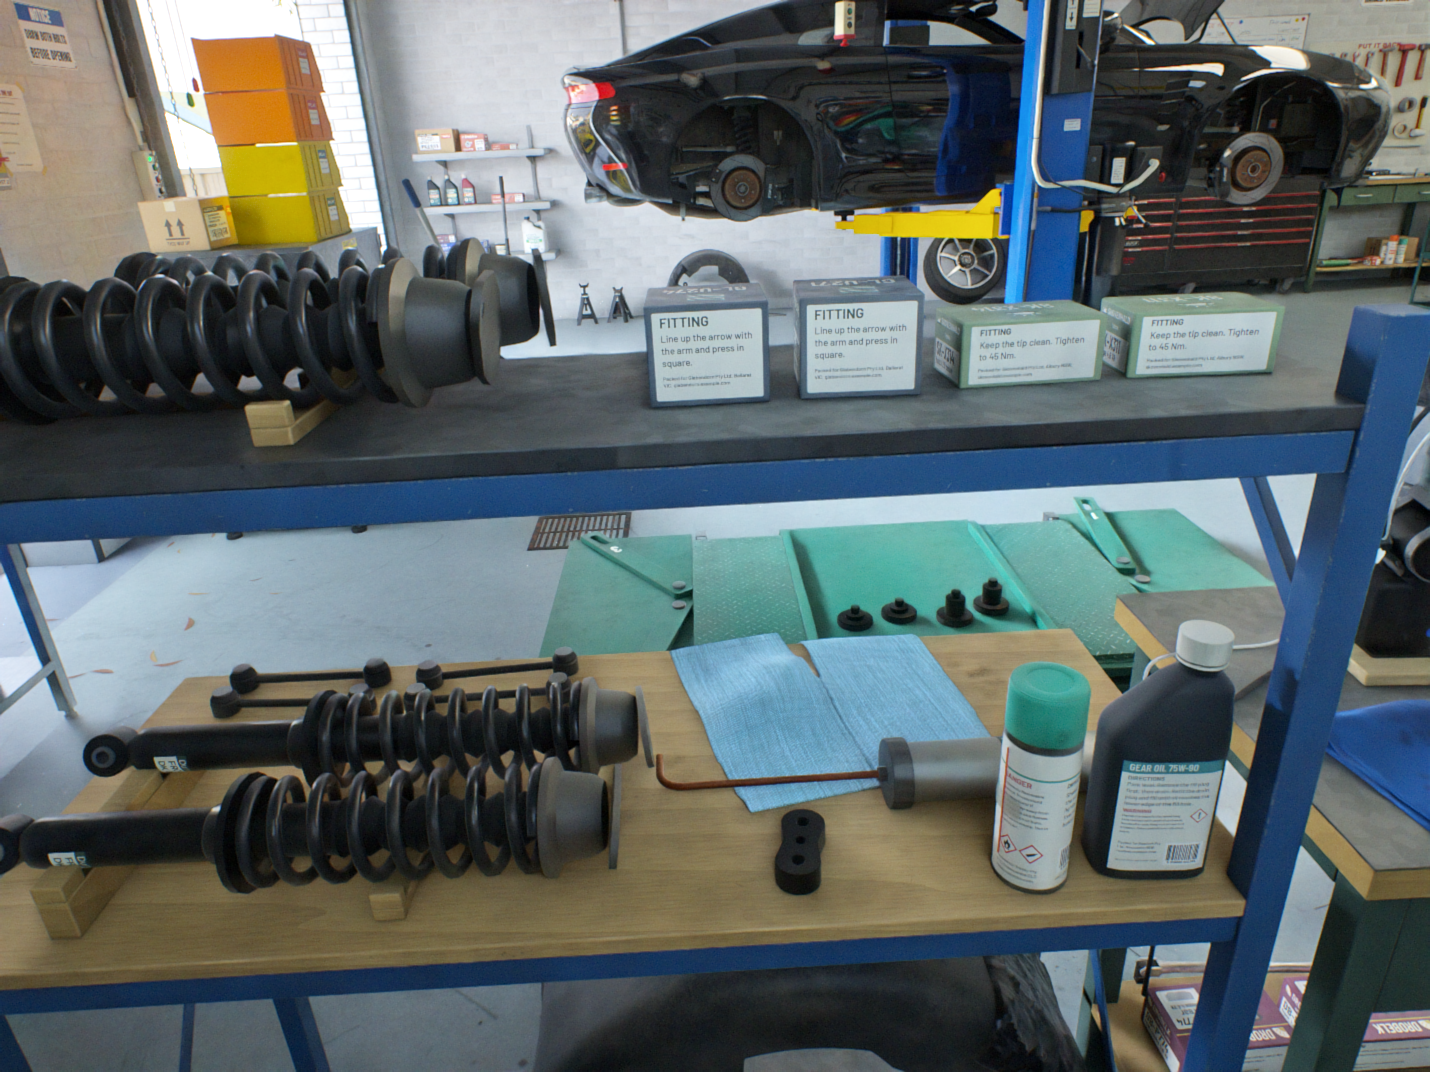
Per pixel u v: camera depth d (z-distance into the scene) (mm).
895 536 3387
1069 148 4193
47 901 796
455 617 3173
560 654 1166
